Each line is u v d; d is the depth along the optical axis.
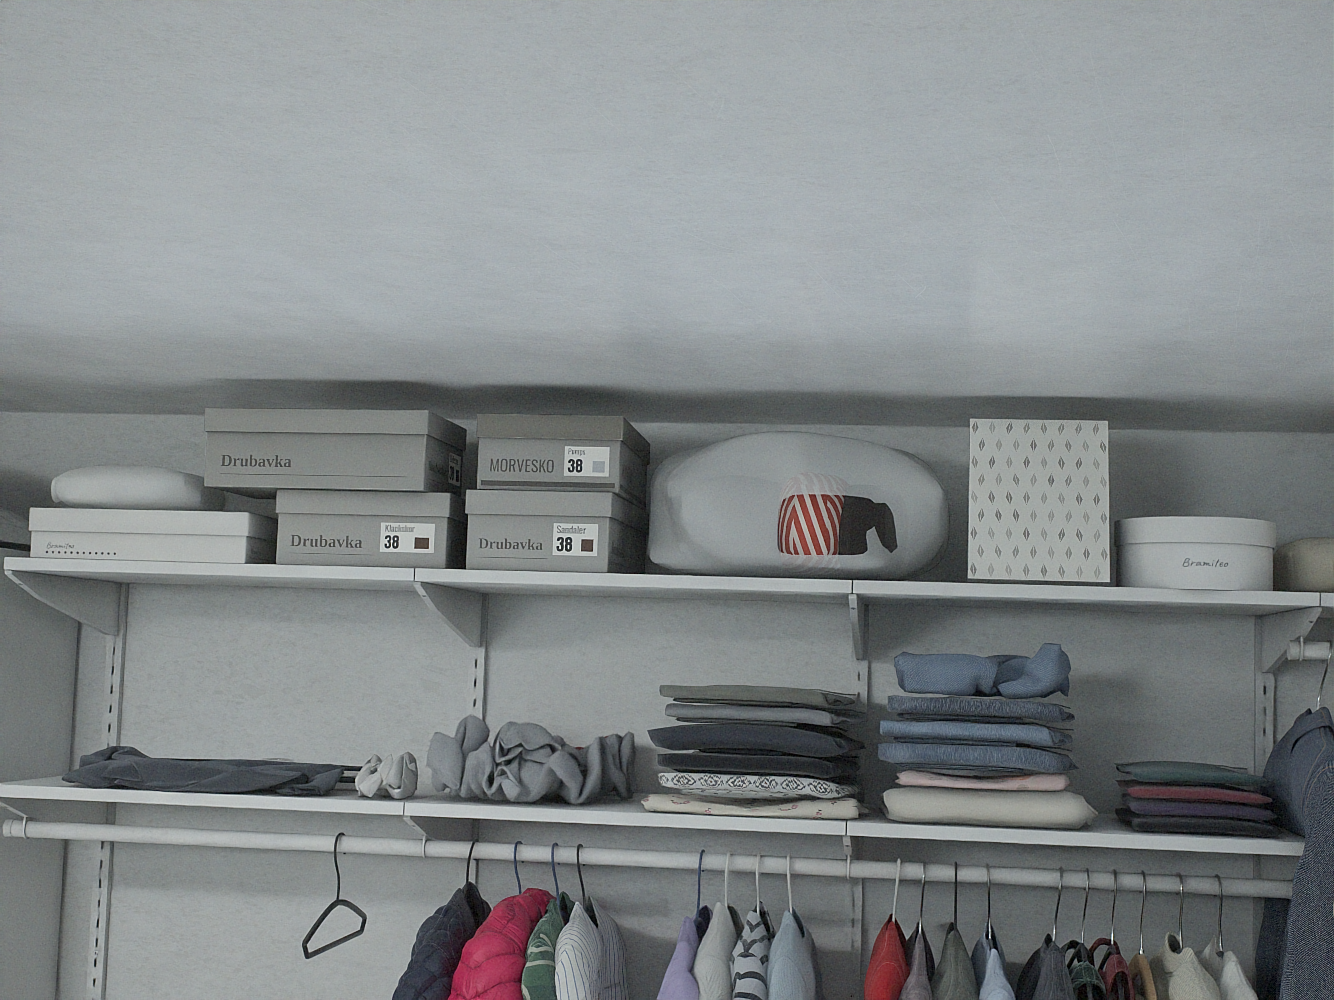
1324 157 1.402
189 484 2.766
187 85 1.319
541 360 2.464
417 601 3.070
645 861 2.686
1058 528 2.556
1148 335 2.142
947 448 2.976
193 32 1.206
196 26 1.194
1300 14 1.107
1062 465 2.584
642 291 1.989
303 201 1.645
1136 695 2.903
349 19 1.171
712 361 2.426
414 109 1.358
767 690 2.580
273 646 3.096
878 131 1.374
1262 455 2.910
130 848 3.098
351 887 3.042
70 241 1.839
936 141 1.394
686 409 2.884
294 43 1.221
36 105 1.380
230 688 3.100
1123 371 2.395
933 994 2.504
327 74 1.283
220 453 2.694
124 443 3.163
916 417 2.886
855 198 1.570
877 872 2.640
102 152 1.505
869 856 2.935
